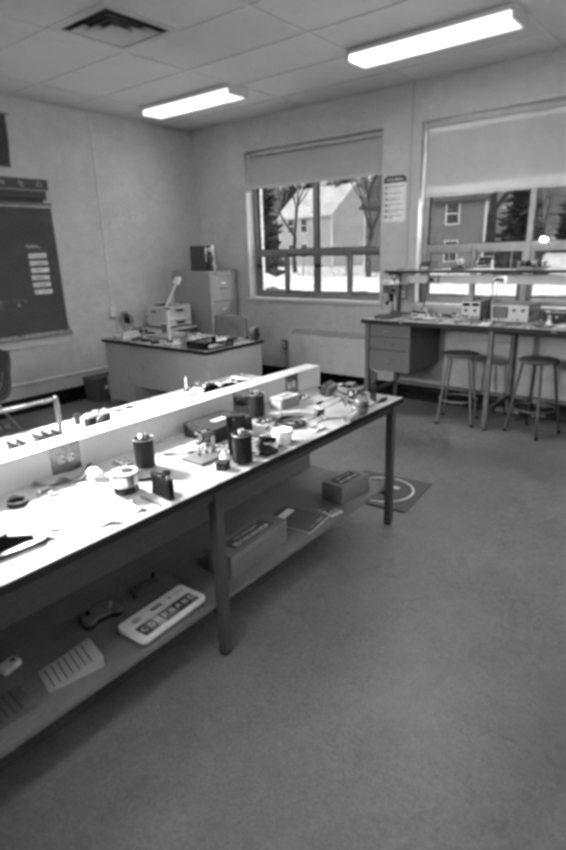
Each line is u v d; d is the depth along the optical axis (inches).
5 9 134.10
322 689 81.44
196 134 269.85
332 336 245.60
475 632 92.39
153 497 74.91
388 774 68.24
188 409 101.30
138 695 81.44
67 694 69.41
